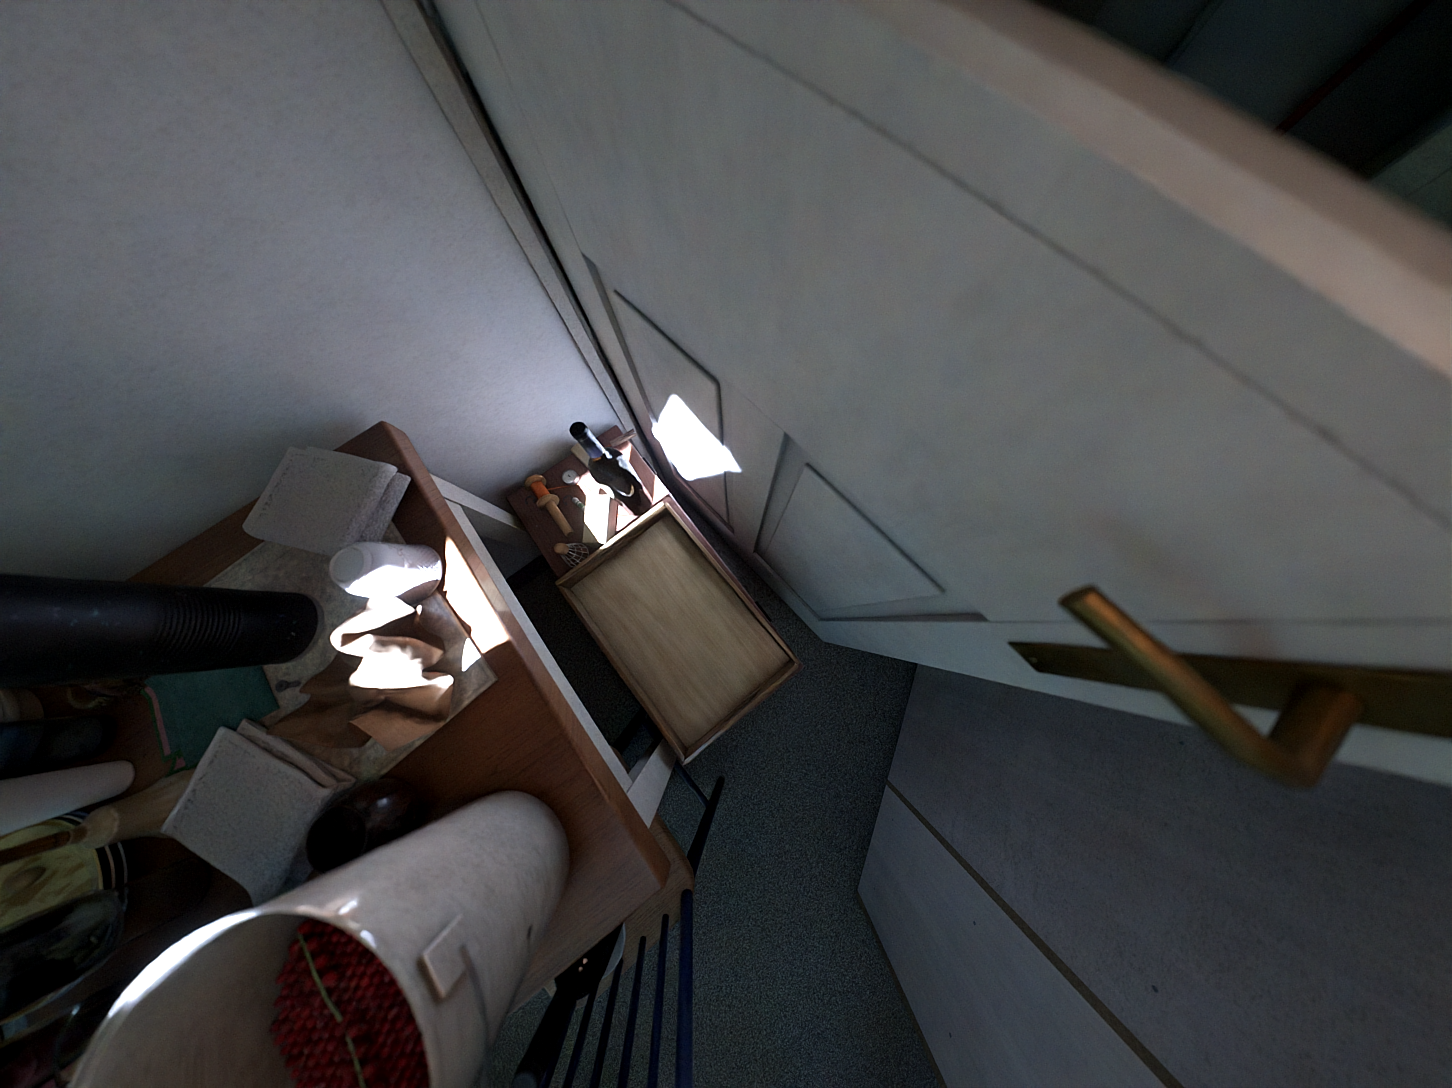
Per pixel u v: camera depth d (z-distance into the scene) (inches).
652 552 28.60
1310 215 3.00
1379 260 2.90
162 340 12.23
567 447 30.84
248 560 16.66
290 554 16.72
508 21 8.53
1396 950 10.05
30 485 12.84
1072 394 5.30
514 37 8.78
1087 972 16.98
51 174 8.86
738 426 16.28
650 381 22.17
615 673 43.73
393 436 18.46
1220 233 3.33
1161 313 4.01
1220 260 3.44
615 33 6.65
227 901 13.63
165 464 14.90
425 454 22.66
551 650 44.38
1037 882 20.87
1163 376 4.37
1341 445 3.64
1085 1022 16.31
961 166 4.42
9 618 8.65
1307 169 3.02
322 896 7.54
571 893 13.70
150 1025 7.09
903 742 40.31
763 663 26.64
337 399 17.15
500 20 8.71
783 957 36.99
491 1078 34.69
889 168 5.01
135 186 9.72
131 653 10.64
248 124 10.07
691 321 12.59
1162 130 3.27
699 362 15.49
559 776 14.66
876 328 7.13
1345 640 4.73
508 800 13.46
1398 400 3.19
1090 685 9.88
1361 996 10.30
